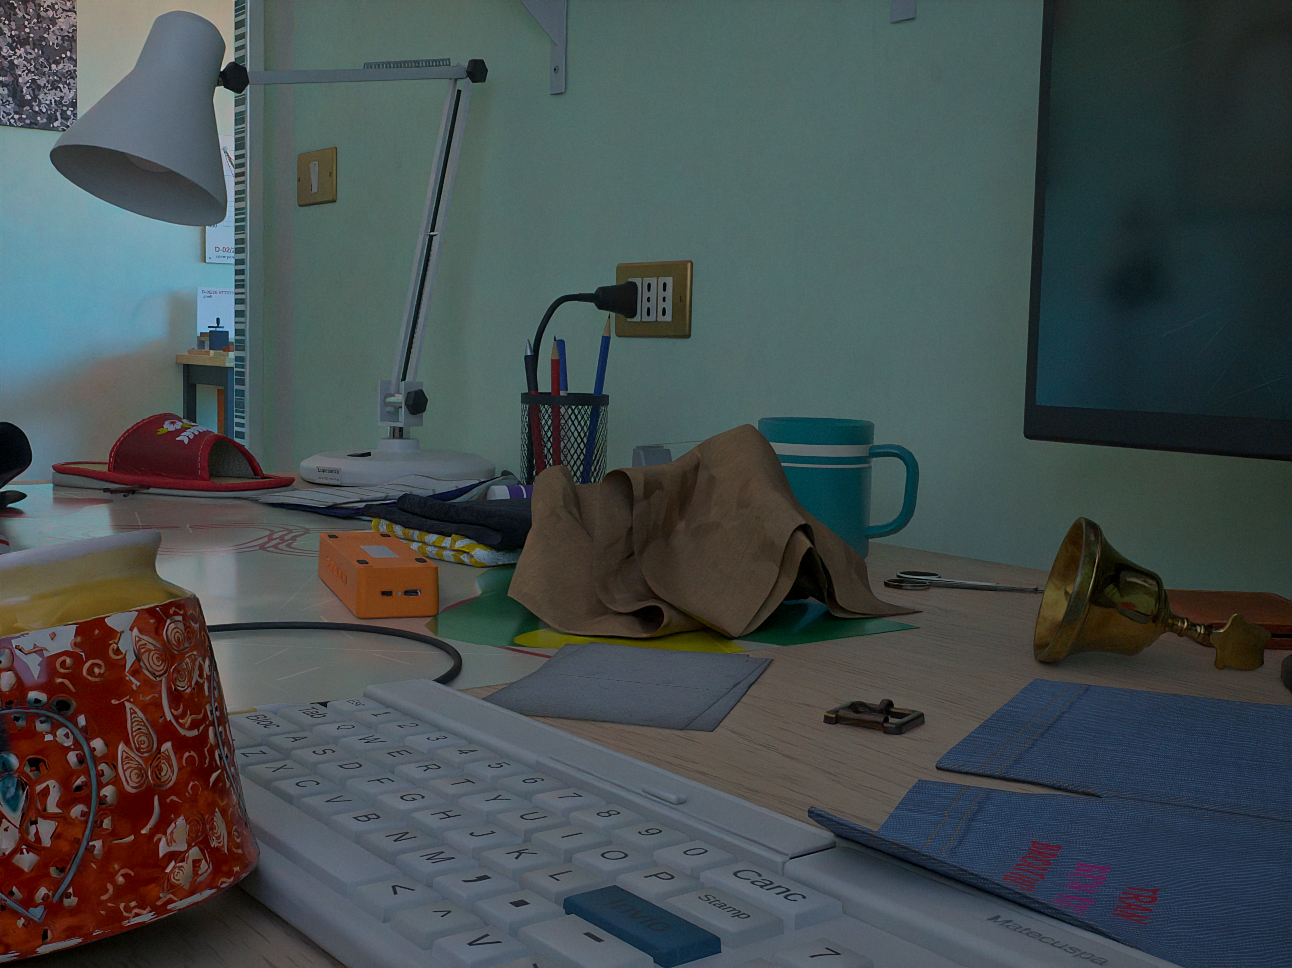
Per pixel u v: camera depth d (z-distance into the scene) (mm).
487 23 1667
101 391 5718
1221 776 526
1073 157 808
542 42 1580
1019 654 744
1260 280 724
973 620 835
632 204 1463
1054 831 461
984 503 1124
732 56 1336
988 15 1105
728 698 633
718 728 586
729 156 1344
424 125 1789
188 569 941
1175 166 759
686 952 329
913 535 1182
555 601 781
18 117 5427
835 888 364
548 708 607
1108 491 1035
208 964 355
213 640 726
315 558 1000
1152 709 623
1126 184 782
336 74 1436
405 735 499
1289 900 407
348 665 678
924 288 1164
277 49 2122
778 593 770
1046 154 823
